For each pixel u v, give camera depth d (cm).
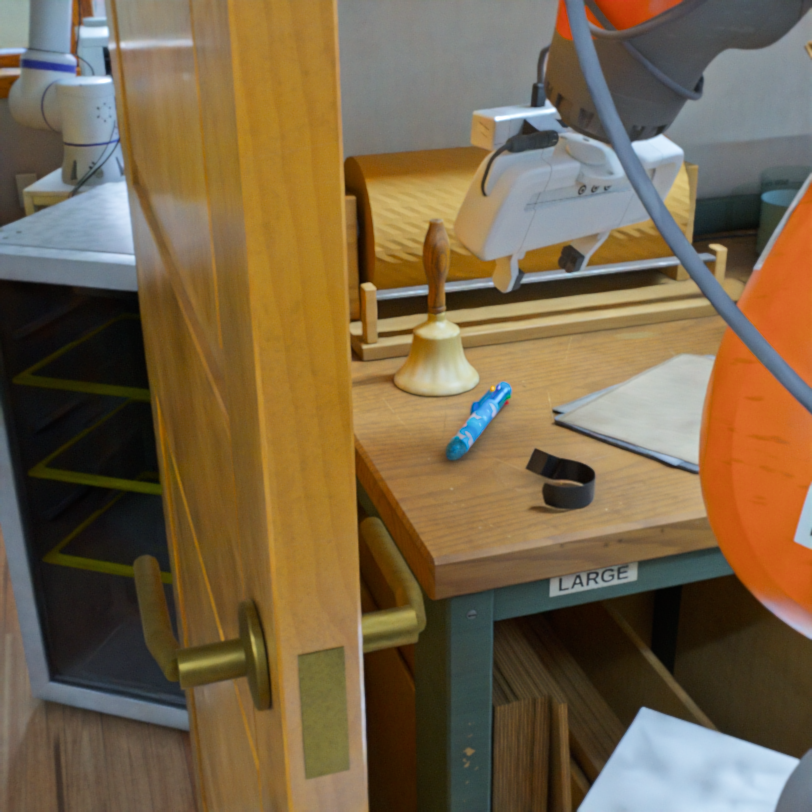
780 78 152.2
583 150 83.3
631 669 144.3
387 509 89.9
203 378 74.1
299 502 53.8
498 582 82.4
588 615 155.1
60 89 320.9
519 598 87.4
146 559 71.9
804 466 37.4
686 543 86.3
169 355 100.9
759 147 155.3
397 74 136.7
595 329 121.3
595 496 88.2
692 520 85.6
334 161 47.9
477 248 80.3
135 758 192.8
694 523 85.8
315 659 57.5
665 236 33.4
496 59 139.6
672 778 76.9
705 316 124.9
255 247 48.4
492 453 95.3
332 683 58.4
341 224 49.1
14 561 193.5
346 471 53.9
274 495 53.2
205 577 100.5
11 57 421.1
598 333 121.0
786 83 152.7
